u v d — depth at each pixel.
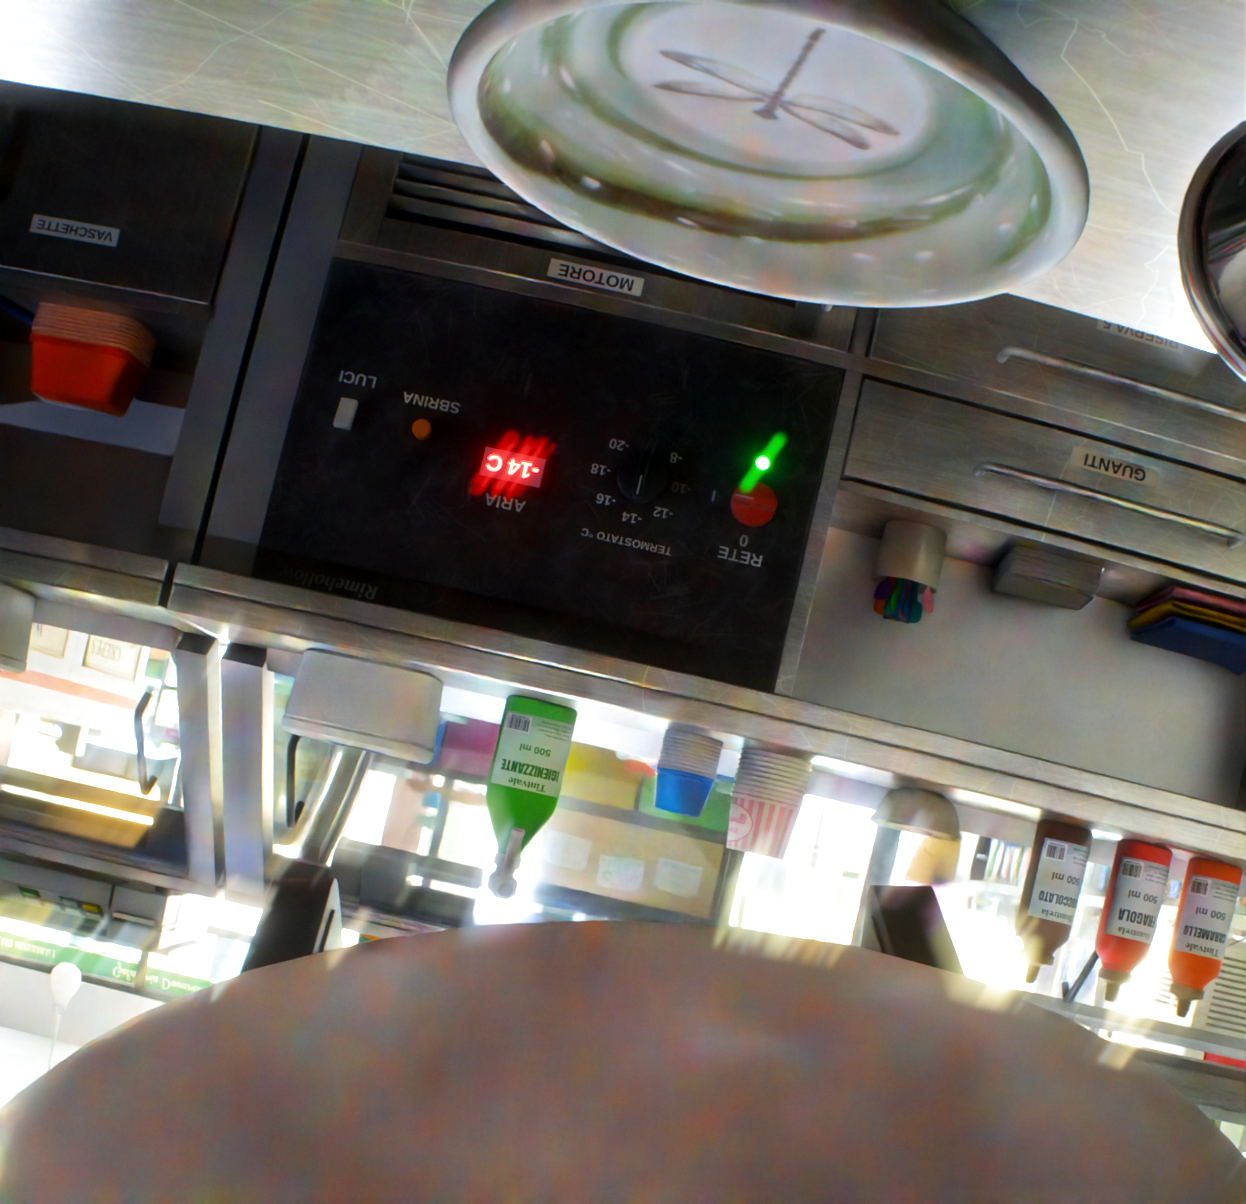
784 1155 0.051
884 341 1.661
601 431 1.653
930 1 0.172
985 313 1.665
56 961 10.504
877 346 1.661
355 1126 0.052
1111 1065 0.065
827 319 1.658
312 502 1.644
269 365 1.639
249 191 1.628
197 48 0.248
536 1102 0.053
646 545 1.661
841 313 1.658
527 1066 0.055
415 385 1.642
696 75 0.211
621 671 1.592
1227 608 1.715
